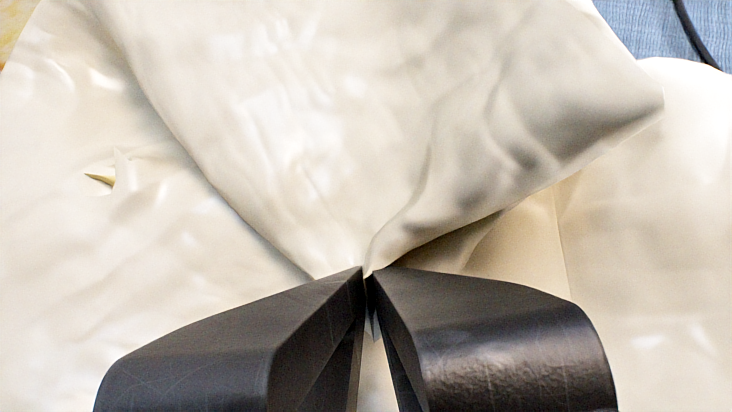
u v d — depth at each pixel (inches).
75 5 6.56
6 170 5.93
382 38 5.53
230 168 5.25
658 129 4.64
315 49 5.68
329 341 3.31
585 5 3.75
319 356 3.01
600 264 4.96
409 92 5.16
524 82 3.53
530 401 2.02
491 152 3.67
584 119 3.24
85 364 5.35
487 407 2.03
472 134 3.83
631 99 3.07
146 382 2.16
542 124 3.40
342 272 4.66
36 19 6.61
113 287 5.58
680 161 4.61
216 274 5.62
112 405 2.13
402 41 5.31
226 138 5.26
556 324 2.13
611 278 4.95
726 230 4.63
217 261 5.61
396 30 5.40
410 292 3.15
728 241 4.64
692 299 4.73
